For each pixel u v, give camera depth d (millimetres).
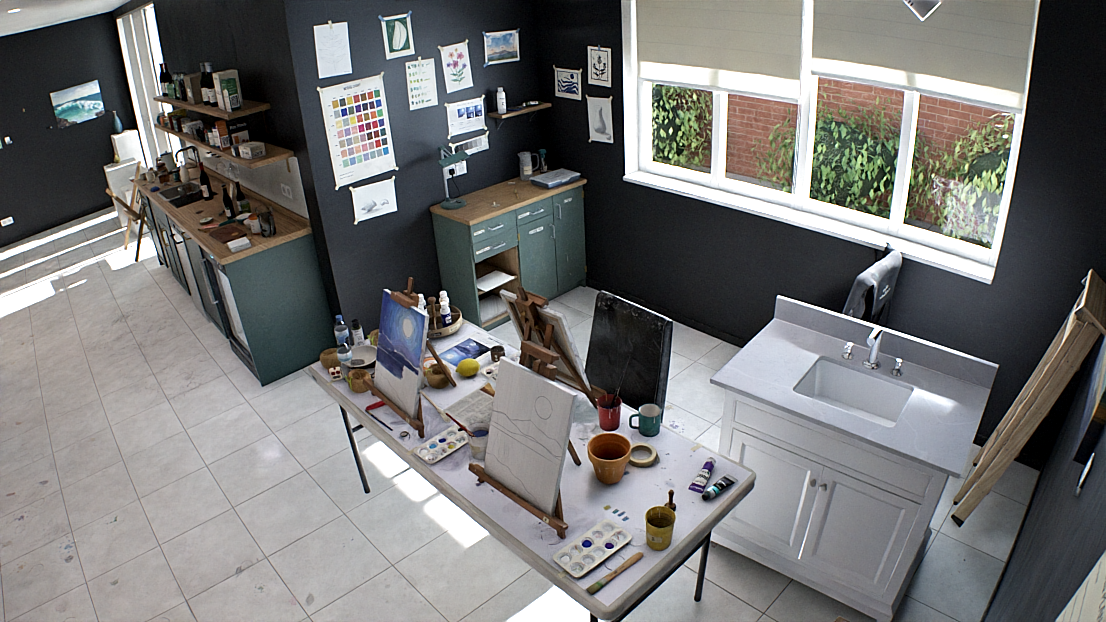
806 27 3166
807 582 2402
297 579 2676
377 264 4172
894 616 2269
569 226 4677
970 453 3040
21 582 2517
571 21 4167
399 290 4357
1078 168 2278
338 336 2850
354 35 3550
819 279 3545
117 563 2690
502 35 4264
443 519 3000
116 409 3866
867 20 2878
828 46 3092
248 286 3792
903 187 3107
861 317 2961
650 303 4612
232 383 4112
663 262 4391
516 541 1928
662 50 3872
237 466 3369
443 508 3065
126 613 2427
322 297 4183
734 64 3549
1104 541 818
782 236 3629
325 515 3038
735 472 2123
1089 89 2130
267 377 4063
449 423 2463
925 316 3122
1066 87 2200
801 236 3535
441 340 3010
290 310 4045
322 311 4214
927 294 3074
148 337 4735
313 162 3642
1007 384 2865
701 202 3971
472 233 4084
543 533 1951
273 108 3800
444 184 4342
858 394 2348
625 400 2829
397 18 3698
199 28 4476
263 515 3035
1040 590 1188
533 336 2505
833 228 3377
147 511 3031
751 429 2357
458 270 4337
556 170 4692
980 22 2463
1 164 6934
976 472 2530
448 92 4124
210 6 4131
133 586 2572
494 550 2817
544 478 1919
